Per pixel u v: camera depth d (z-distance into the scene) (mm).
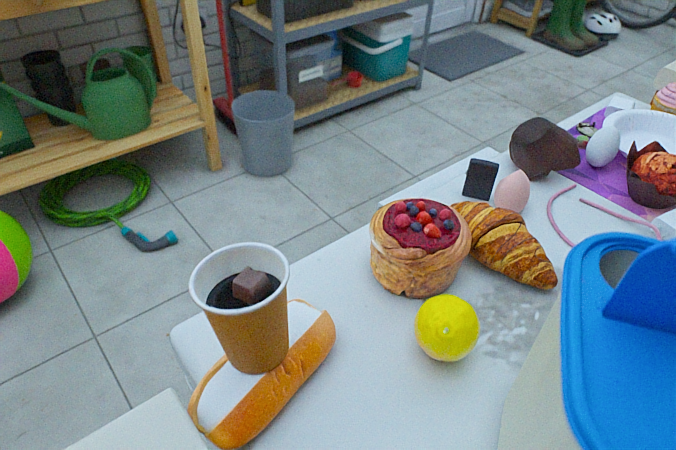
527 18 3284
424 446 430
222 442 409
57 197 1933
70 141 1856
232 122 2328
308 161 2194
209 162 2107
